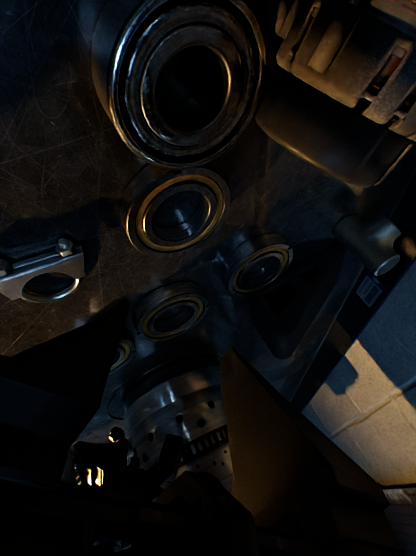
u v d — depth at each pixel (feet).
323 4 0.562
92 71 0.661
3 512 0.231
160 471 1.426
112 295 1.250
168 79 0.752
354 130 0.612
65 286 1.103
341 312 2.686
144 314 1.319
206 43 0.594
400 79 0.539
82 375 0.246
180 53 0.723
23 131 0.701
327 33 0.536
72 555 0.239
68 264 0.960
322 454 0.344
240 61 0.646
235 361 0.523
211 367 2.039
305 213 1.415
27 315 1.127
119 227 1.016
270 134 0.702
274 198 1.245
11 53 0.598
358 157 0.643
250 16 0.592
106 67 0.566
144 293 1.332
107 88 0.581
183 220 1.117
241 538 0.222
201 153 0.796
